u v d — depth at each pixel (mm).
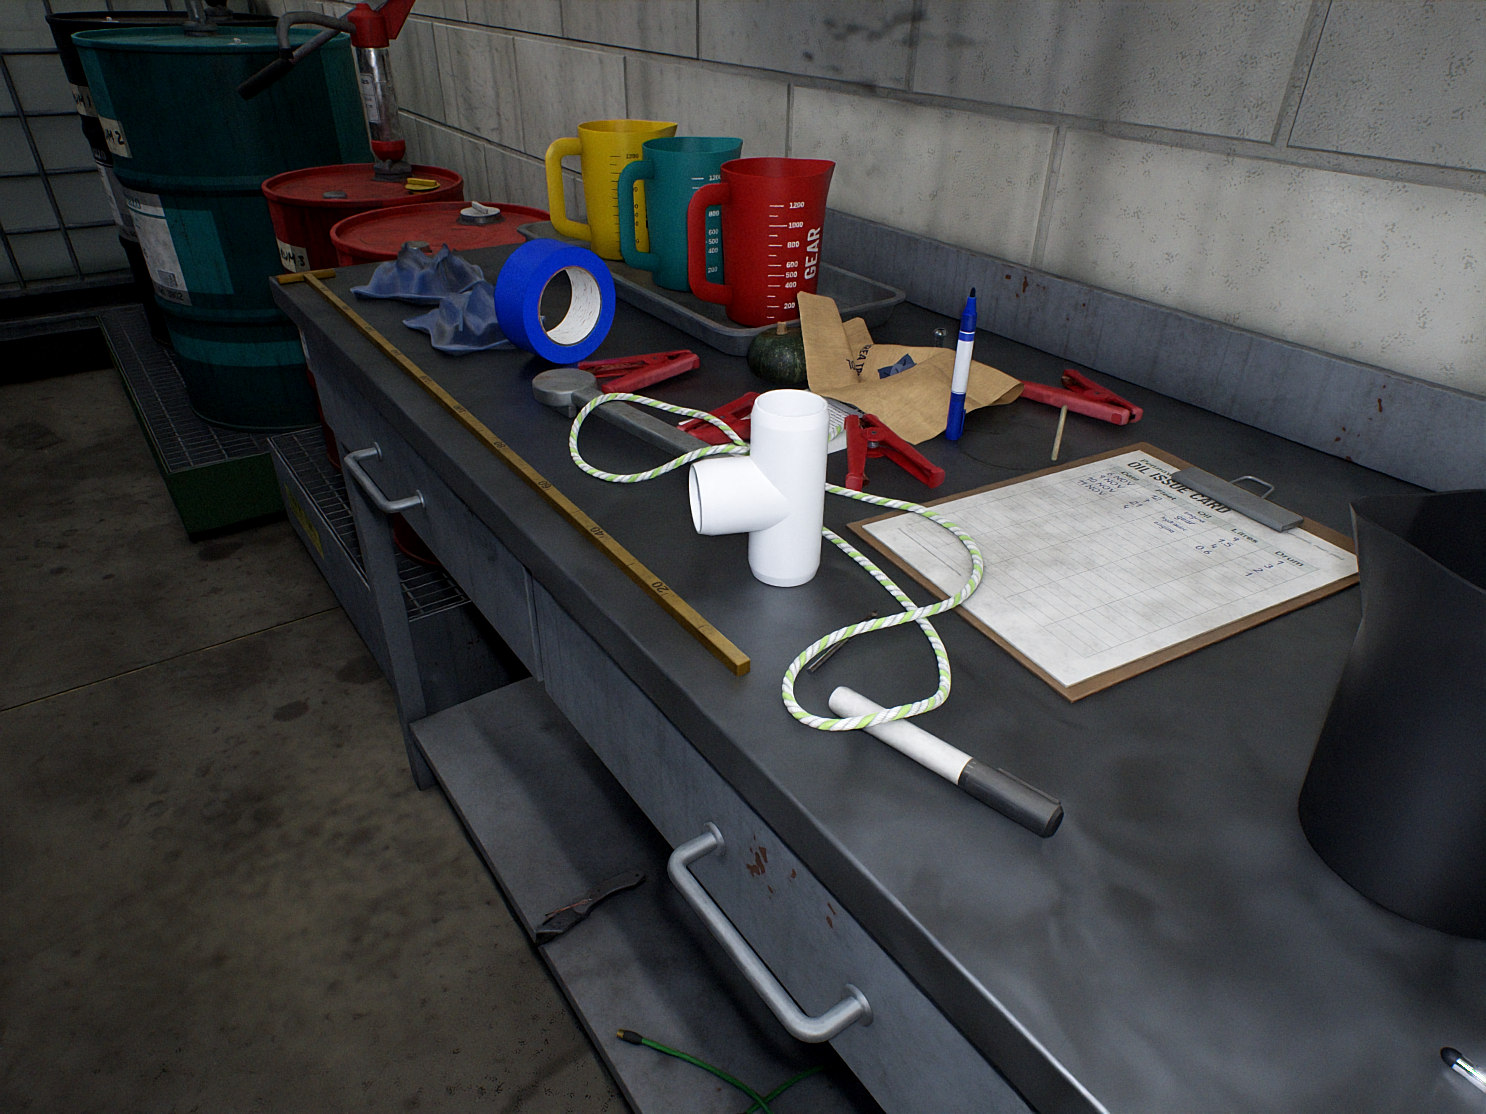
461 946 1442
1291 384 852
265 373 2413
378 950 1435
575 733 1607
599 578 660
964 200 1110
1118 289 983
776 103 1329
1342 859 446
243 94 1972
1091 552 690
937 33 1074
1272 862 460
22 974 1400
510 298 950
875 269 1237
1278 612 632
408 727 1629
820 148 1282
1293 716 550
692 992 1209
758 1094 1103
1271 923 431
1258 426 887
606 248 1325
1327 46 772
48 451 2828
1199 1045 382
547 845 1404
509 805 1469
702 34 1417
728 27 1365
